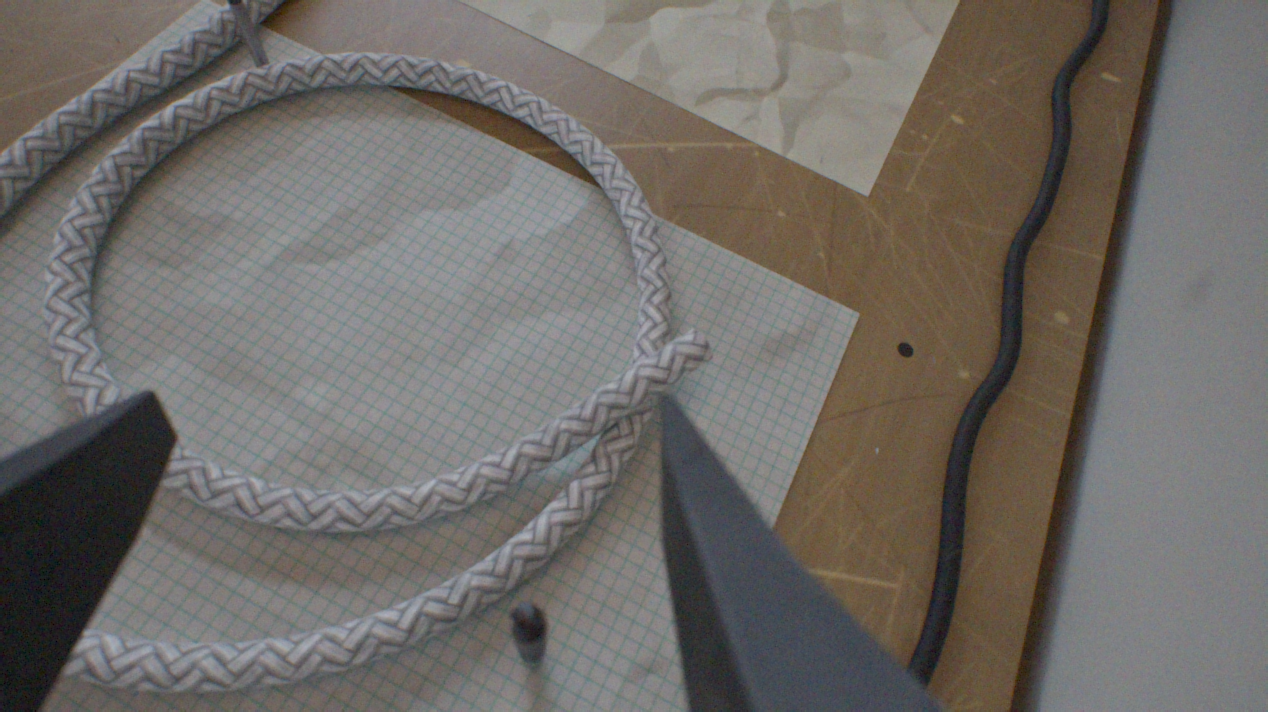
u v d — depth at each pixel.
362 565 0.207
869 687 0.059
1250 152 0.252
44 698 0.091
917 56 0.332
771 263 0.271
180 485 0.200
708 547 0.075
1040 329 0.273
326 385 0.229
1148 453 0.227
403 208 0.261
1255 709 0.153
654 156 0.287
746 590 0.070
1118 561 0.216
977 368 0.262
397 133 0.275
